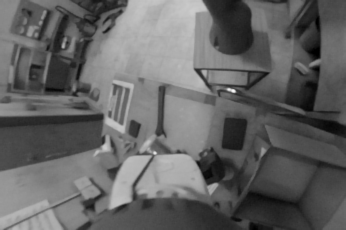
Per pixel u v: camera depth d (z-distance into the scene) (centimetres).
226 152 44.2
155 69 150.7
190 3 132.8
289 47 86.1
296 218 21.2
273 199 32.7
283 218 22.5
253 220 24.0
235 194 33.4
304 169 29.1
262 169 37.1
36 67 161.8
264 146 28.3
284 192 31.5
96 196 48.3
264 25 46.6
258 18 47.7
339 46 23.9
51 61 199.4
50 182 43.0
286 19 84.5
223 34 44.3
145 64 157.7
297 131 32.4
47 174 46.4
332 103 27.3
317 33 44.9
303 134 31.1
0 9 76.9
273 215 24.6
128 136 65.3
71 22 205.3
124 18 184.4
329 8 25.9
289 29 76.4
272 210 26.9
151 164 13.8
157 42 151.3
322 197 18.7
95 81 207.7
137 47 165.6
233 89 40.9
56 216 29.0
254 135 40.0
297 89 70.9
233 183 41.4
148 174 11.2
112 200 7.5
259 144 32.4
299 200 27.4
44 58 181.4
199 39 61.8
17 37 119.1
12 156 46.5
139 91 62.7
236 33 40.5
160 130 54.5
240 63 52.9
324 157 17.9
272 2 89.2
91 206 30.2
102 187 58.2
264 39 47.2
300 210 24.3
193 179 10.4
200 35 61.5
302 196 27.1
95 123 168.5
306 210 21.9
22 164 40.7
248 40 46.3
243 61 52.2
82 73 235.0
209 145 47.2
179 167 12.9
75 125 137.5
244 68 52.1
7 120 66.0
